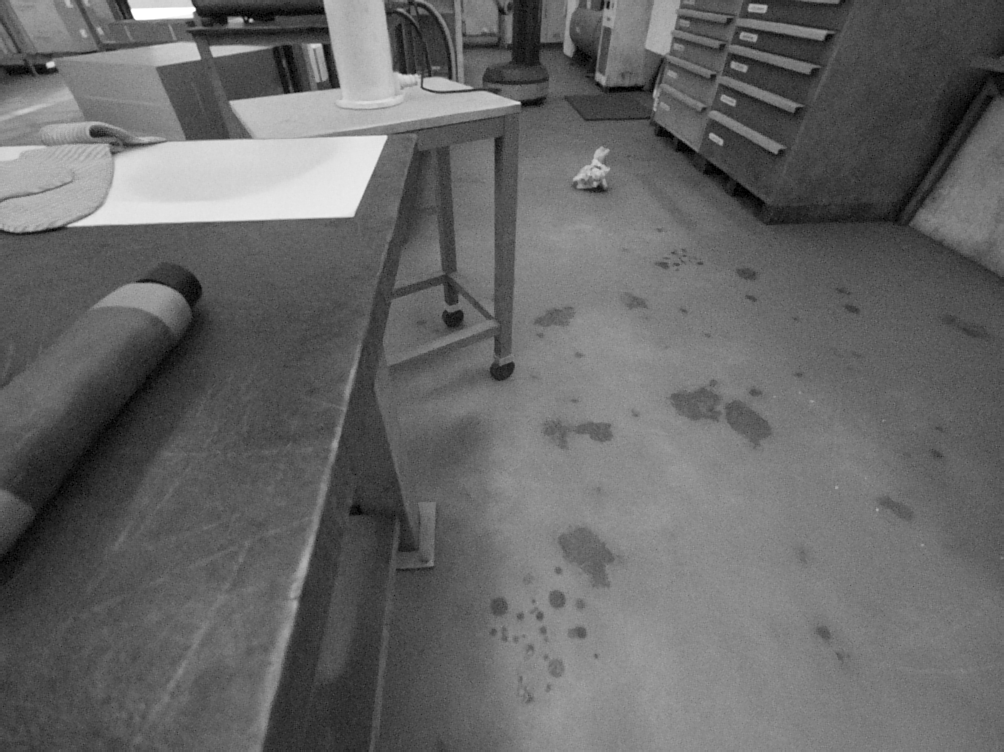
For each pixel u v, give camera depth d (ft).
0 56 16.569
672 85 8.904
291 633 0.391
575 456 3.394
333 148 1.473
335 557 0.512
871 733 2.141
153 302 0.639
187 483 0.505
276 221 1.046
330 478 0.512
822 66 5.195
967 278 5.228
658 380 4.009
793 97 5.668
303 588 0.421
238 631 0.389
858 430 3.541
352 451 0.601
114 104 6.902
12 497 0.429
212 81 4.771
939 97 5.355
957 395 3.811
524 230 6.391
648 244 6.004
